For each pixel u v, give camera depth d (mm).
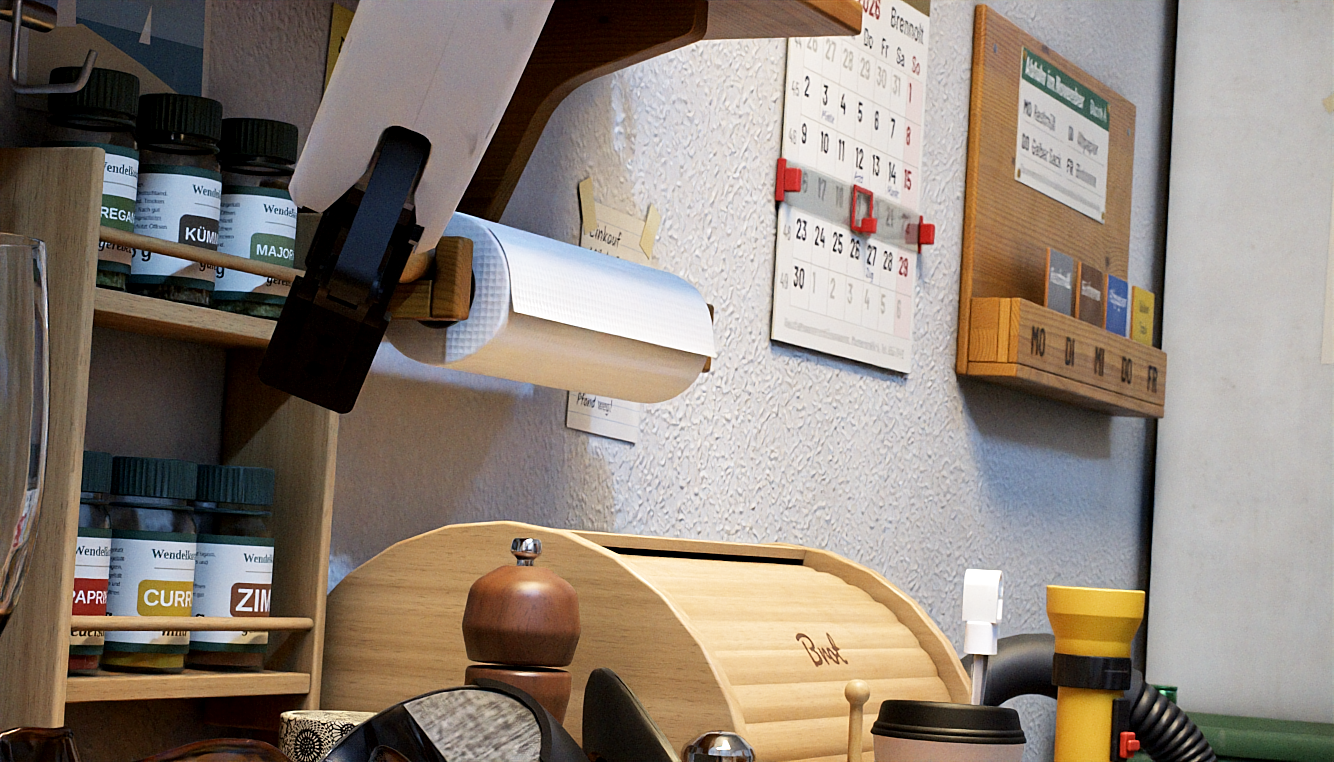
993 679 1735
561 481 1716
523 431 1667
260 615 1311
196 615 1301
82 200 1164
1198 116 2991
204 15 1345
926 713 1131
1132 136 2866
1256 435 2935
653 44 1526
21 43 1218
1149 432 3010
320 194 799
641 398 1579
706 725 1260
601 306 1460
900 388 2277
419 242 806
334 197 799
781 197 2012
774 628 1400
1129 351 2709
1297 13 2954
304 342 836
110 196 1196
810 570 1607
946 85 2360
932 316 2344
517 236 1402
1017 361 2377
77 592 1184
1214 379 2960
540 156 1677
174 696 1231
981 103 2412
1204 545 2950
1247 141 2966
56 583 1154
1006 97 2475
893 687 1495
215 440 1367
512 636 1211
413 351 1386
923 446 2333
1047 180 2592
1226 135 2976
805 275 2064
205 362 1358
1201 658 2941
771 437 2025
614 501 1786
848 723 1413
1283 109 2952
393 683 1333
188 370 1344
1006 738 1133
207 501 1307
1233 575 2934
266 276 1294
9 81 1140
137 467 1246
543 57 1555
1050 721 2698
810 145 2065
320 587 1337
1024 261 2538
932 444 2354
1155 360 2801
